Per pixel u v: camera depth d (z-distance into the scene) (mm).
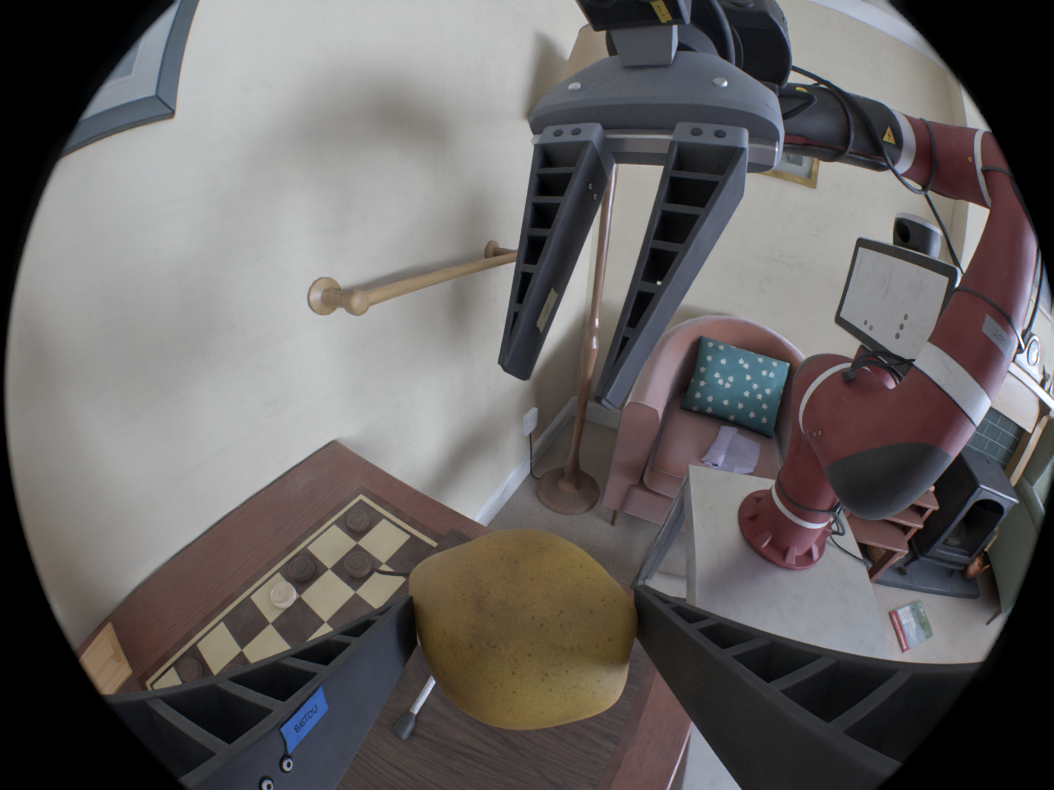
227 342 338
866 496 246
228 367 347
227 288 318
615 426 1831
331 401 525
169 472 284
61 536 113
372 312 555
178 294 260
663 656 69
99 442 188
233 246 307
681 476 957
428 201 582
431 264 650
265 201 323
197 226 255
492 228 792
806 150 235
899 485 213
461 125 574
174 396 282
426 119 495
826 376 352
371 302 433
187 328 282
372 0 278
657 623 75
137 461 240
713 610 430
